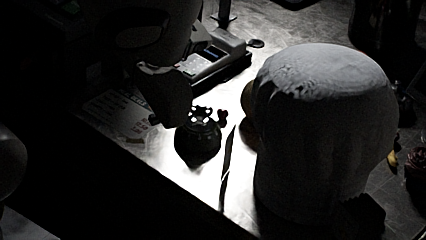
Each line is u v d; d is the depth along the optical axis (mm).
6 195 961
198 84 1524
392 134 1190
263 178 1268
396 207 1318
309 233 1249
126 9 1069
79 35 1455
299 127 1134
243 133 1444
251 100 1234
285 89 1149
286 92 1145
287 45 1713
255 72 1613
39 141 1532
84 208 1811
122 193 1484
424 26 1847
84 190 1805
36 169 1782
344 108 1123
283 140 1156
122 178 1461
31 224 1345
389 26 1673
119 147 1382
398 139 1455
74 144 1526
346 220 1155
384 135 1164
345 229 1162
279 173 1226
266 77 1188
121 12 1067
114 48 1107
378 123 1145
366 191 1344
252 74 1606
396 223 1286
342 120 1122
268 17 1806
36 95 1500
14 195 2065
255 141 1428
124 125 1429
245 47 1618
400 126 1508
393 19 1662
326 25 1802
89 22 1098
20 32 1482
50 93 1488
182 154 1378
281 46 1707
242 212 1274
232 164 1369
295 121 1132
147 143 1394
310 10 1854
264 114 1198
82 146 1509
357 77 1155
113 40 1089
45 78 1489
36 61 1479
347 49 1223
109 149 1407
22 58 1516
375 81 1160
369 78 1159
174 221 1406
